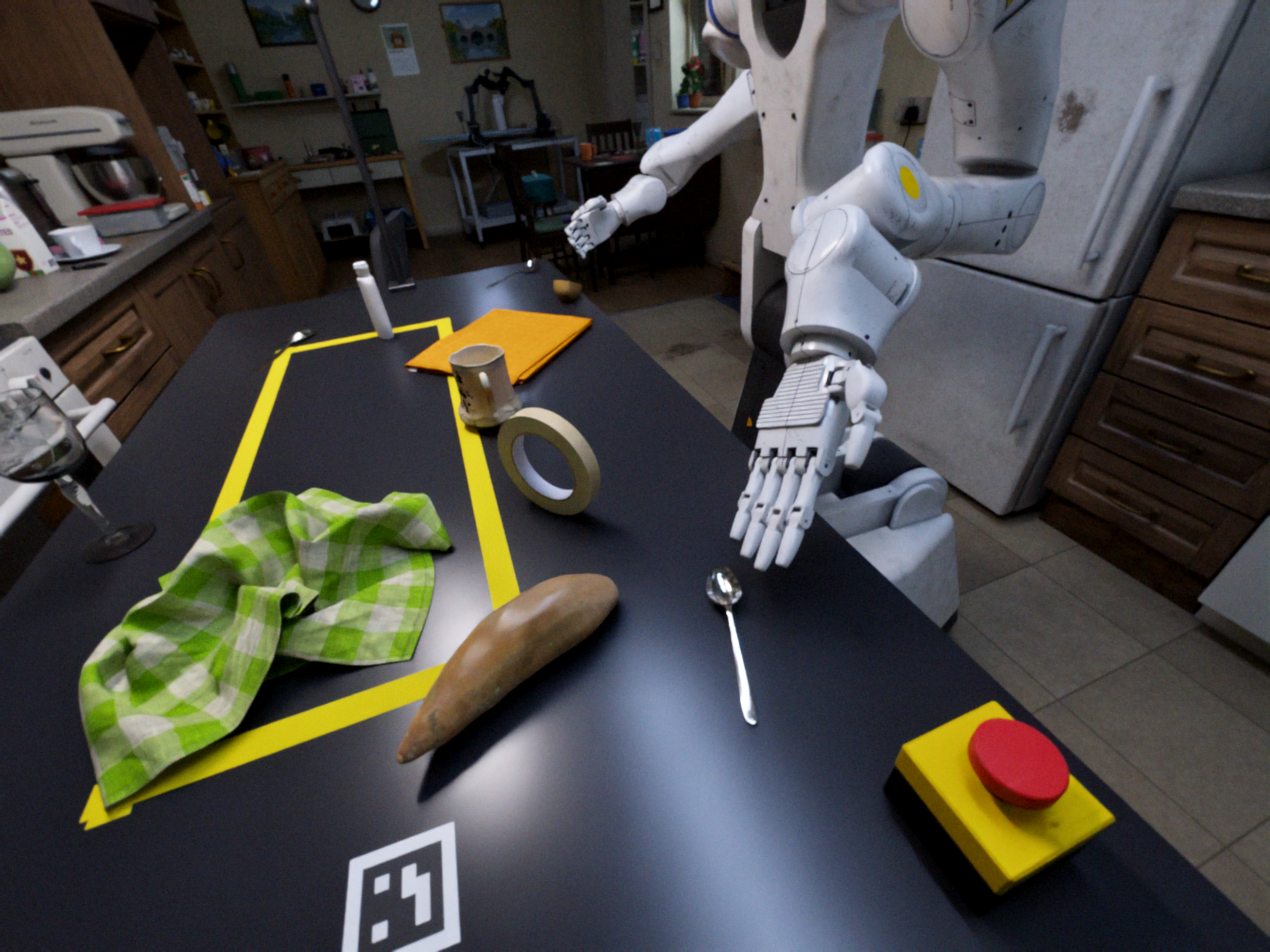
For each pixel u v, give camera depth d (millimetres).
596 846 311
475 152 4602
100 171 1554
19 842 337
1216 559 1180
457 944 280
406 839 321
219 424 780
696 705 376
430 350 906
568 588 404
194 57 3658
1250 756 1046
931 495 1067
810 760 341
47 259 1183
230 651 418
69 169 1600
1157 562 1347
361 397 816
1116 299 1212
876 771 332
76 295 1060
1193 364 1093
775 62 666
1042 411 1371
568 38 5140
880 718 359
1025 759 258
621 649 418
